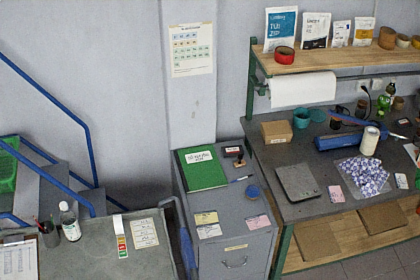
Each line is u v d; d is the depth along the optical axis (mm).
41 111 2255
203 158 2361
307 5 2111
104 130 2423
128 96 2303
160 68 2224
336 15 2176
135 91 2290
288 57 2002
